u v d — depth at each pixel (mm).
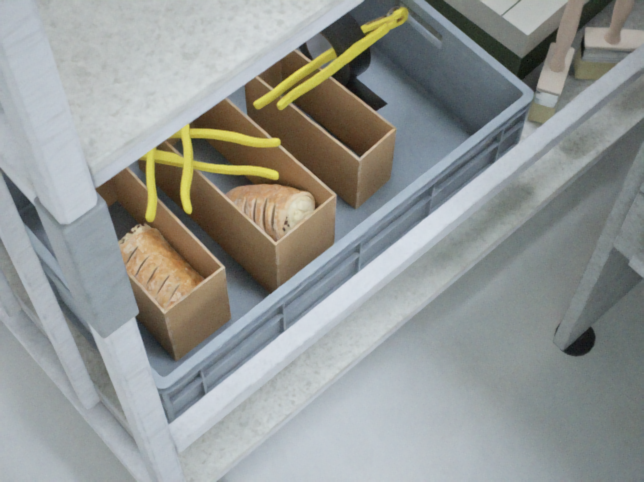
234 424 1410
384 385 1661
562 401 1652
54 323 1204
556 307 1723
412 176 1569
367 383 1662
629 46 1597
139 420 1069
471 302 1726
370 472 1599
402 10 1523
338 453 1612
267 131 1586
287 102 1437
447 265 1518
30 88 626
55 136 672
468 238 1538
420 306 1498
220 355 1320
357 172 1464
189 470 1381
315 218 1379
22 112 639
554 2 1574
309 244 1422
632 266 1269
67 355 1275
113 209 1540
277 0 801
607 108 1641
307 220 1365
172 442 1176
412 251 1308
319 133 1470
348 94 1491
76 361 1301
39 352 1487
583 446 1620
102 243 789
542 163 1596
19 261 1075
